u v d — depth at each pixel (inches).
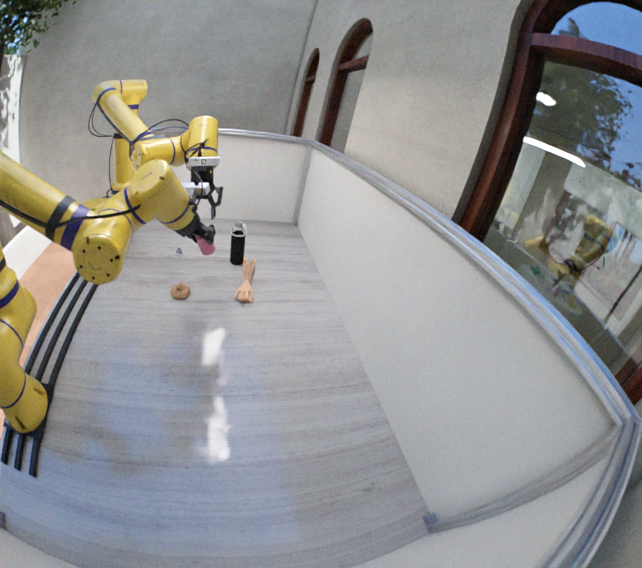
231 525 16.97
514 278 15.03
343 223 44.65
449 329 22.39
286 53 82.55
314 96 67.03
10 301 14.40
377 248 34.52
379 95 34.79
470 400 19.16
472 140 20.16
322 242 54.30
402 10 24.98
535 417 12.99
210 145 27.38
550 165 123.61
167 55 67.72
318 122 63.17
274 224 71.14
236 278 48.01
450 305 22.40
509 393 15.58
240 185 63.68
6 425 11.65
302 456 24.99
